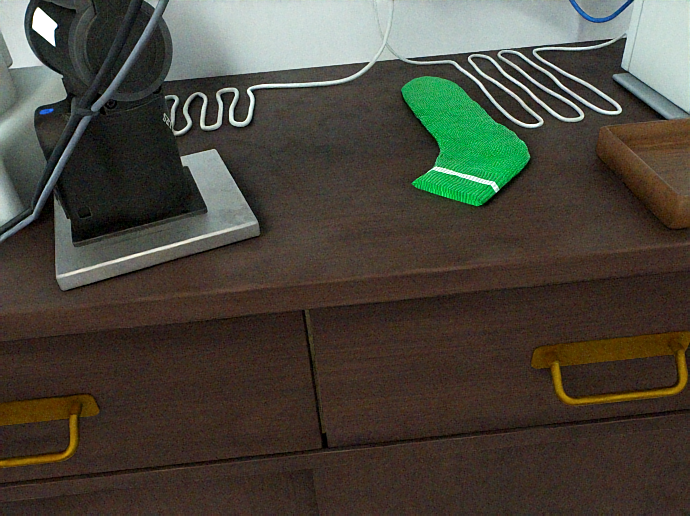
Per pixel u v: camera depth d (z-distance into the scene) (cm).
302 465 50.8
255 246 41.6
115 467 49.4
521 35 74.5
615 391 48.5
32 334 38.7
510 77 64.0
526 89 60.9
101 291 38.6
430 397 47.2
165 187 42.0
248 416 46.9
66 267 38.8
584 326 43.8
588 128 53.2
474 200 43.6
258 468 50.6
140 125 38.8
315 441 49.3
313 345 45.3
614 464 55.0
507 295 41.4
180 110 63.8
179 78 74.4
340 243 41.1
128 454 48.5
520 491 56.5
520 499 57.3
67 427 46.0
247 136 57.0
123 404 44.9
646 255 38.7
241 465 50.2
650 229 39.9
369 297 39.0
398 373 45.3
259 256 40.5
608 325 43.9
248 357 43.0
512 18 73.1
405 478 53.8
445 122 54.4
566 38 75.1
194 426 47.1
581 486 56.8
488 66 68.3
